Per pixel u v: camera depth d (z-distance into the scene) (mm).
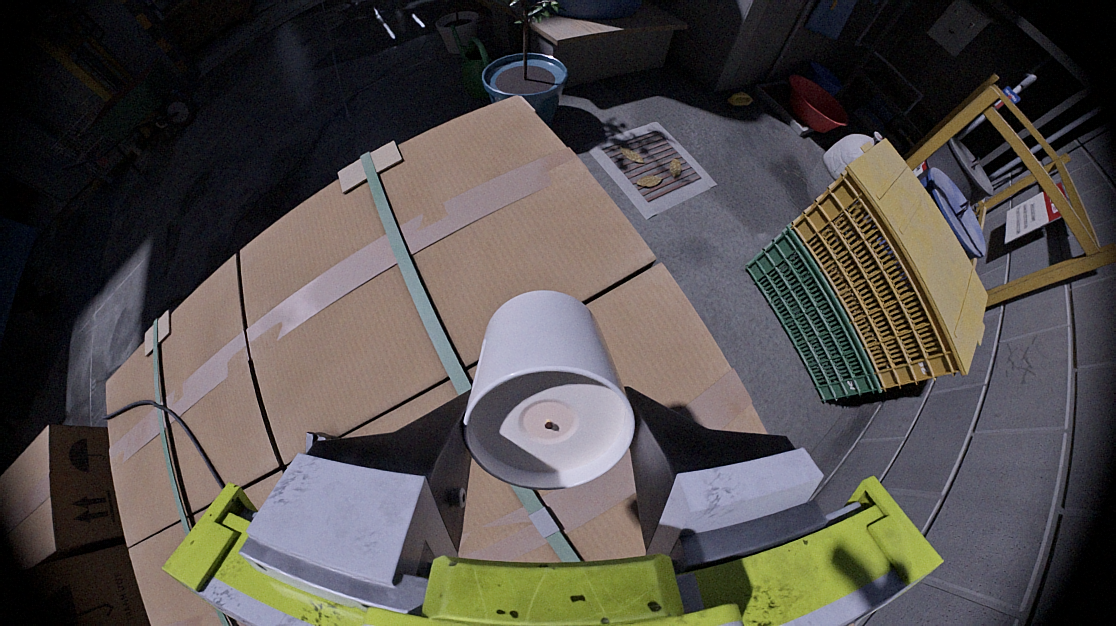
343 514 53
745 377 998
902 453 504
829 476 702
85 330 937
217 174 1294
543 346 103
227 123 1464
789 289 936
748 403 343
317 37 1783
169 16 1528
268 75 1635
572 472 118
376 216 412
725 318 1062
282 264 390
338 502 56
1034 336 302
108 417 277
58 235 1228
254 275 384
